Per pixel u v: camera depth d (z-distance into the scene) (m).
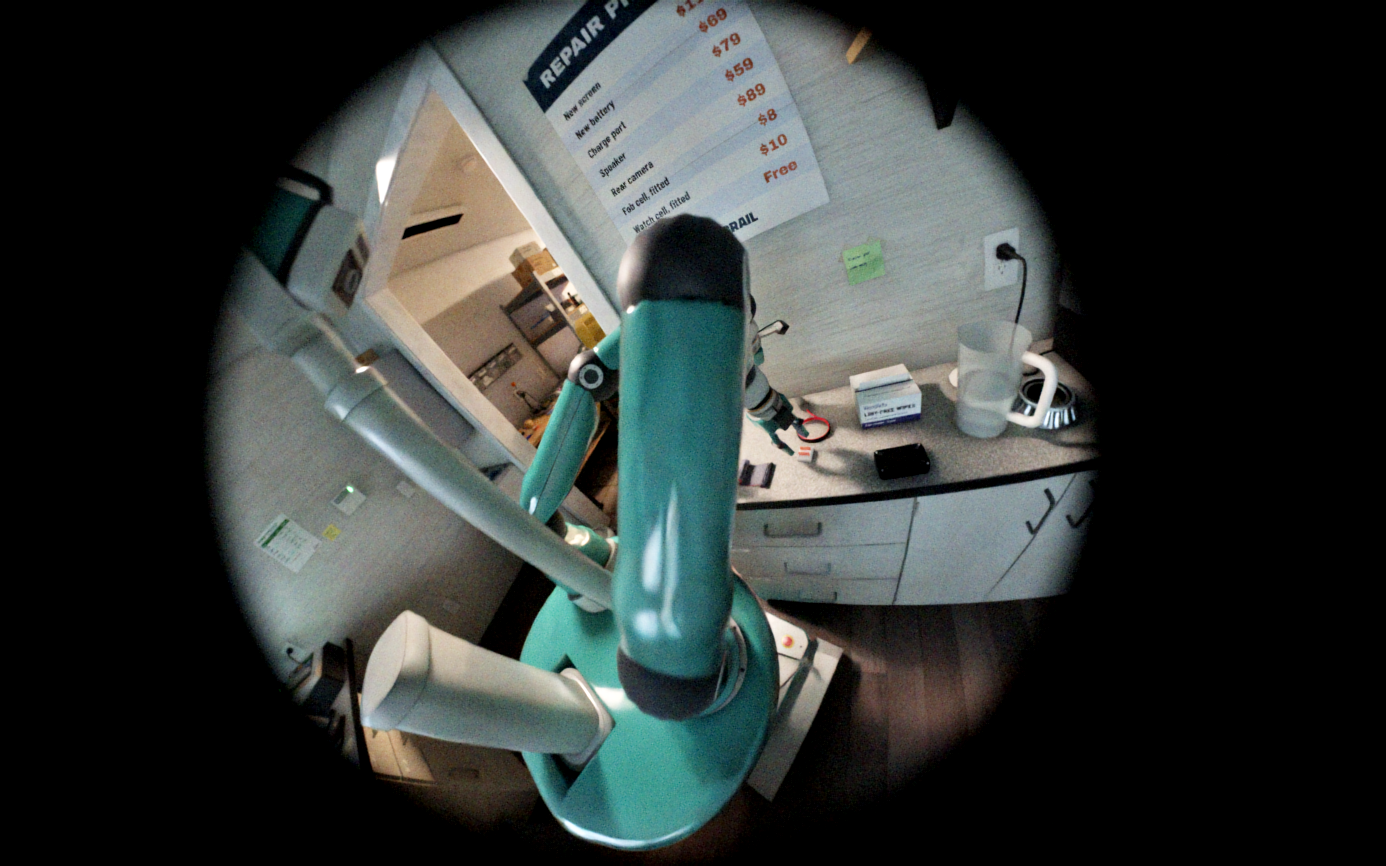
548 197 0.579
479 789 0.658
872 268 0.477
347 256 0.178
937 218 0.372
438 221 1.415
